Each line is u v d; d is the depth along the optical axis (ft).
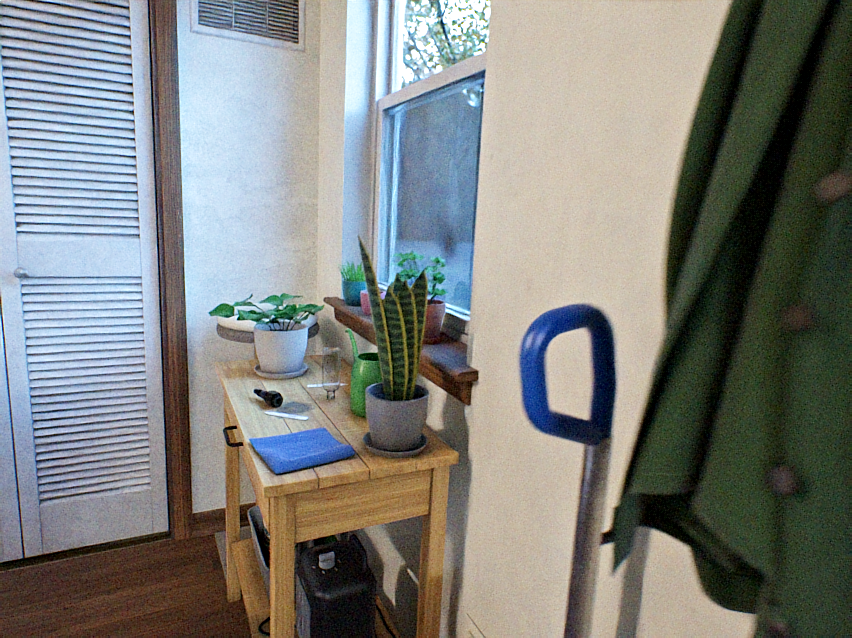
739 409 1.232
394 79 5.380
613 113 2.278
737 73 1.322
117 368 5.905
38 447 5.714
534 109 2.745
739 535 1.213
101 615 5.143
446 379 3.587
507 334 3.028
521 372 1.848
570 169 2.525
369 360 4.087
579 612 2.151
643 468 1.404
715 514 1.253
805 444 1.123
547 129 2.661
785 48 1.176
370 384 3.812
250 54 5.800
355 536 4.012
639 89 2.153
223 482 6.519
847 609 1.163
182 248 5.805
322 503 3.091
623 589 2.324
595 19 2.350
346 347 5.638
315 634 3.643
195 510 6.433
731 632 1.883
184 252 5.871
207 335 6.131
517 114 2.873
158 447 6.213
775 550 1.172
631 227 2.214
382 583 4.938
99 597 5.374
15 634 4.871
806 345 1.111
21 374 5.504
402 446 3.279
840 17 1.124
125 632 4.956
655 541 2.162
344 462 3.170
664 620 2.137
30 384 5.568
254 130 5.955
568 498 2.620
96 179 5.489
